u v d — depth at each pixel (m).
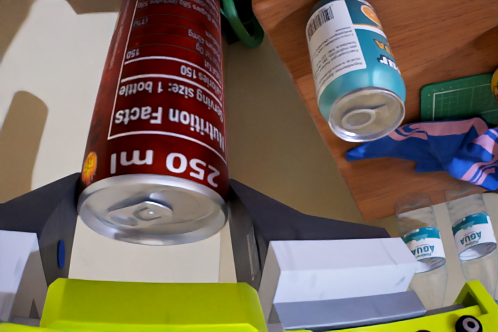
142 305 0.056
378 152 0.490
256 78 1.051
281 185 0.834
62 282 0.058
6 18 0.426
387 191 0.587
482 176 0.531
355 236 0.106
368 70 0.252
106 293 0.057
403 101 0.265
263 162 0.888
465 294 0.102
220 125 0.145
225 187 0.136
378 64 0.255
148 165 0.118
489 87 0.397
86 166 0.125
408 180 0.562
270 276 0.093
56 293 0.056
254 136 0.942
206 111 0.139
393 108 0.266
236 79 1.086
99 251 0.505
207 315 0.057
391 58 0.269
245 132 0.962
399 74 0.263
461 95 0.411
